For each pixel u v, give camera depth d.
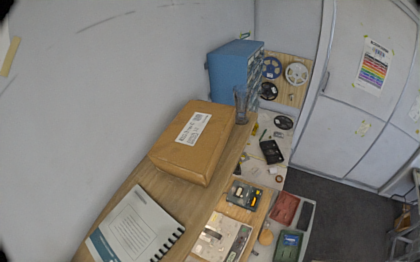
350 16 0.459
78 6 0.095
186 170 0.261
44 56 0.086
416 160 0.478
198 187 0.293
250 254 0.484
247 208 0.598
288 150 0.992
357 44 0.559
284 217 0.570
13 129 0.061
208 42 0.462
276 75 1.014
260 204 0.623
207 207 0.262
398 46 0.290
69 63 0.133
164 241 0.208
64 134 0.158
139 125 0.319
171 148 0.291
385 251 0.500
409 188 0.644
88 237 0.192
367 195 1.175
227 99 0.575
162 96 0.361
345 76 0.772
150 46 0.270
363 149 1.010
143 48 0.257
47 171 0.130
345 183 1.392
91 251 0.171
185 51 0.379
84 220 0.204
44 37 0.071
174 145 0.295
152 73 0.306
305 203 0.595
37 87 0.093
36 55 0.072
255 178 0.875
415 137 0.472
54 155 0.143
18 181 0.067
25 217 0.065
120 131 0.273
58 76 0.123
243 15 0.649
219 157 0.319
